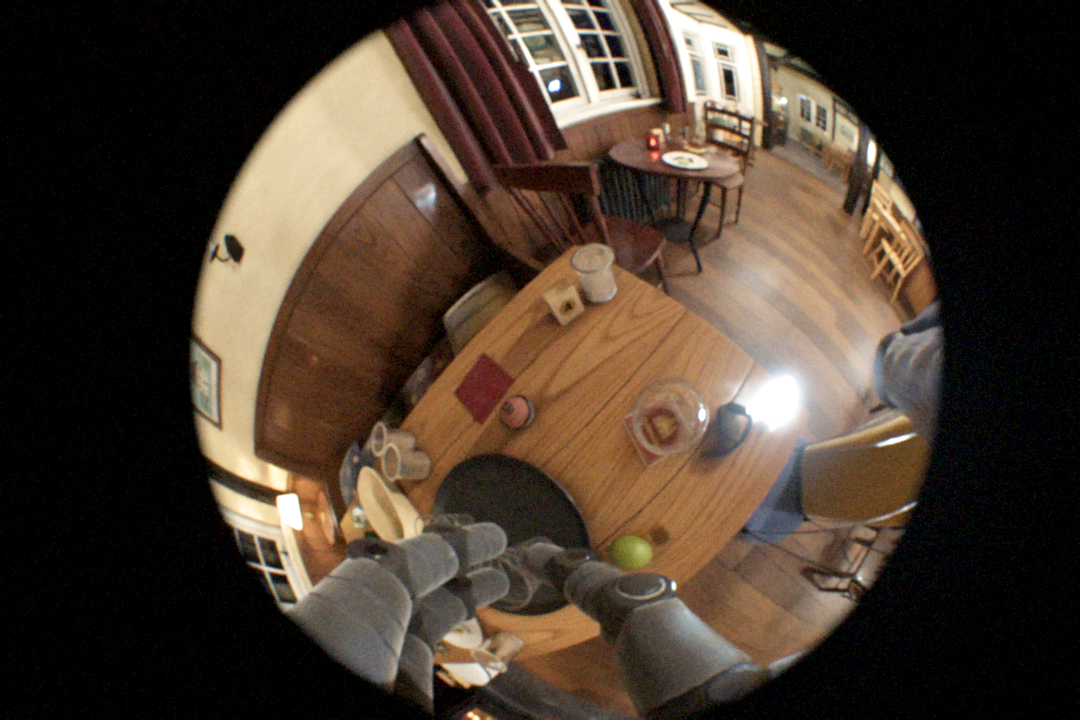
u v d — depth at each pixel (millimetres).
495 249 901
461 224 769
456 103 393
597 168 889
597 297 501
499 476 404
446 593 55
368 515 360
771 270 1122
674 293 1272
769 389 323
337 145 212
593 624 236
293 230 269
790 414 289
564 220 1153
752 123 539
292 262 329
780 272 1093
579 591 63
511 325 540
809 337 890
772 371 929
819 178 1274
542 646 220
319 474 684
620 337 451
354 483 703
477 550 77
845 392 669
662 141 801
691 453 334
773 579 454
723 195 1014
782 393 282
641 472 347
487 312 787
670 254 1389
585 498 355
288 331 403
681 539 279
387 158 383
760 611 360
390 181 456
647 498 327
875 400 491
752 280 1145
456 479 421
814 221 1107
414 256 714
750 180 1524
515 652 191
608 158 892
